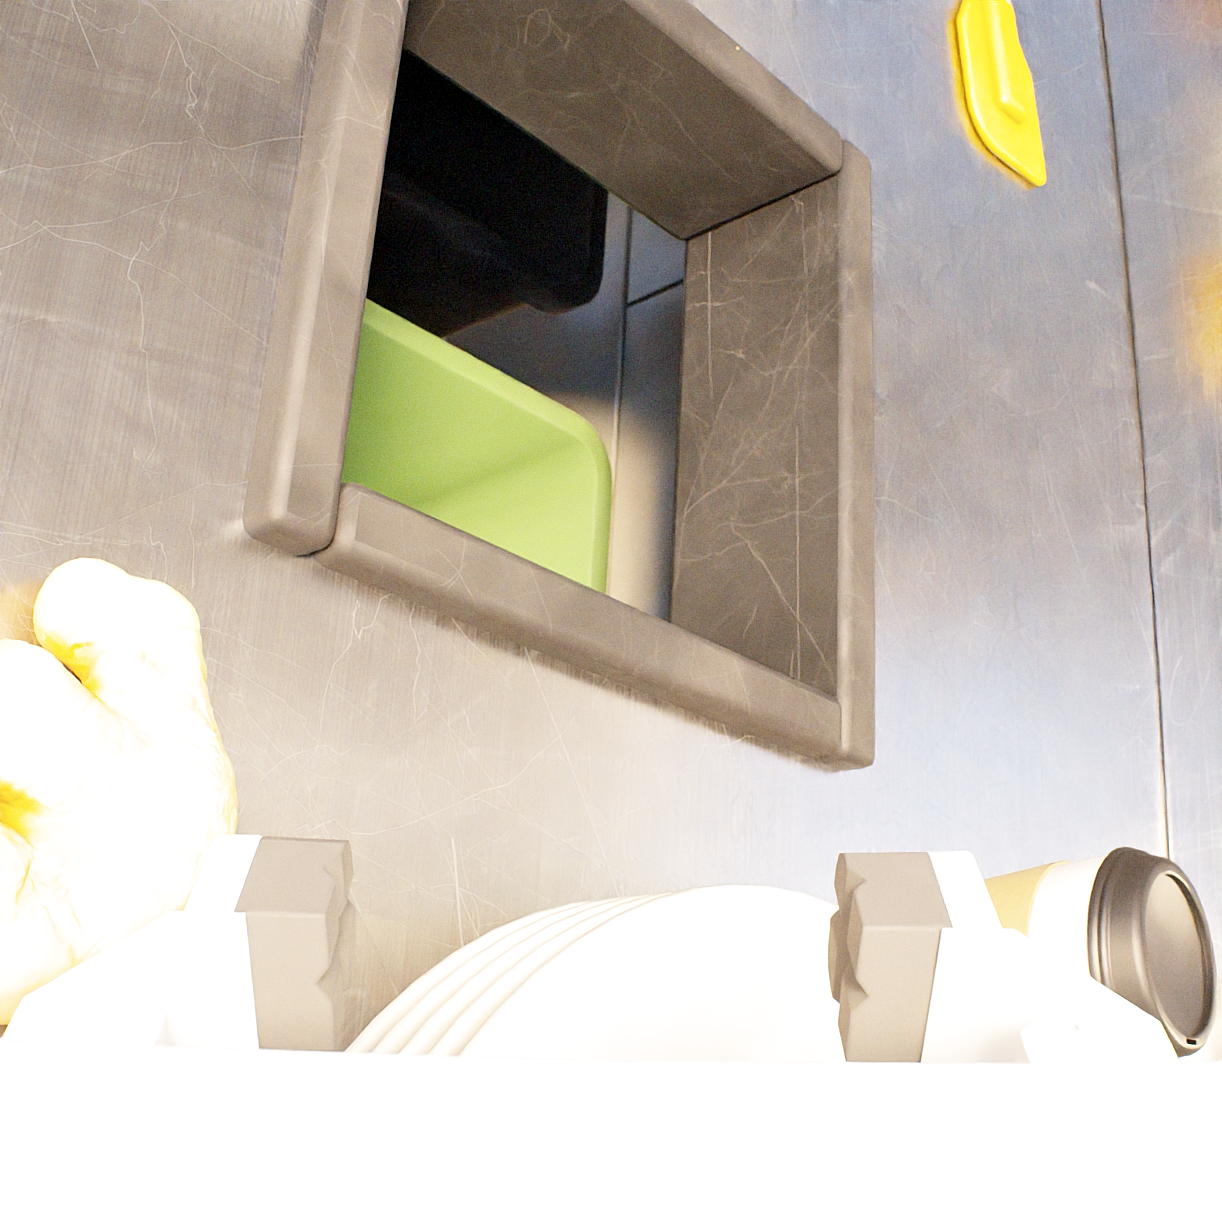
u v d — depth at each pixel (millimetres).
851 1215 108
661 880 442
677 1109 117
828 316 565
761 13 580
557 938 333
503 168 990
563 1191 109
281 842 166
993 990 150
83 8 346
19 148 327
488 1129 114
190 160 362
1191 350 782
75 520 322
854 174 584
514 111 555
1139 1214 108
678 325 1086
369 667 376
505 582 400
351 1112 115
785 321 579
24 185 326
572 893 414
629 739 443
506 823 401
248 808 342
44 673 278
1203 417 767
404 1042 317
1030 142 744
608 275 1156
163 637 305
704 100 544
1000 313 688
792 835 494
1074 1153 113
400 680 383
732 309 601
